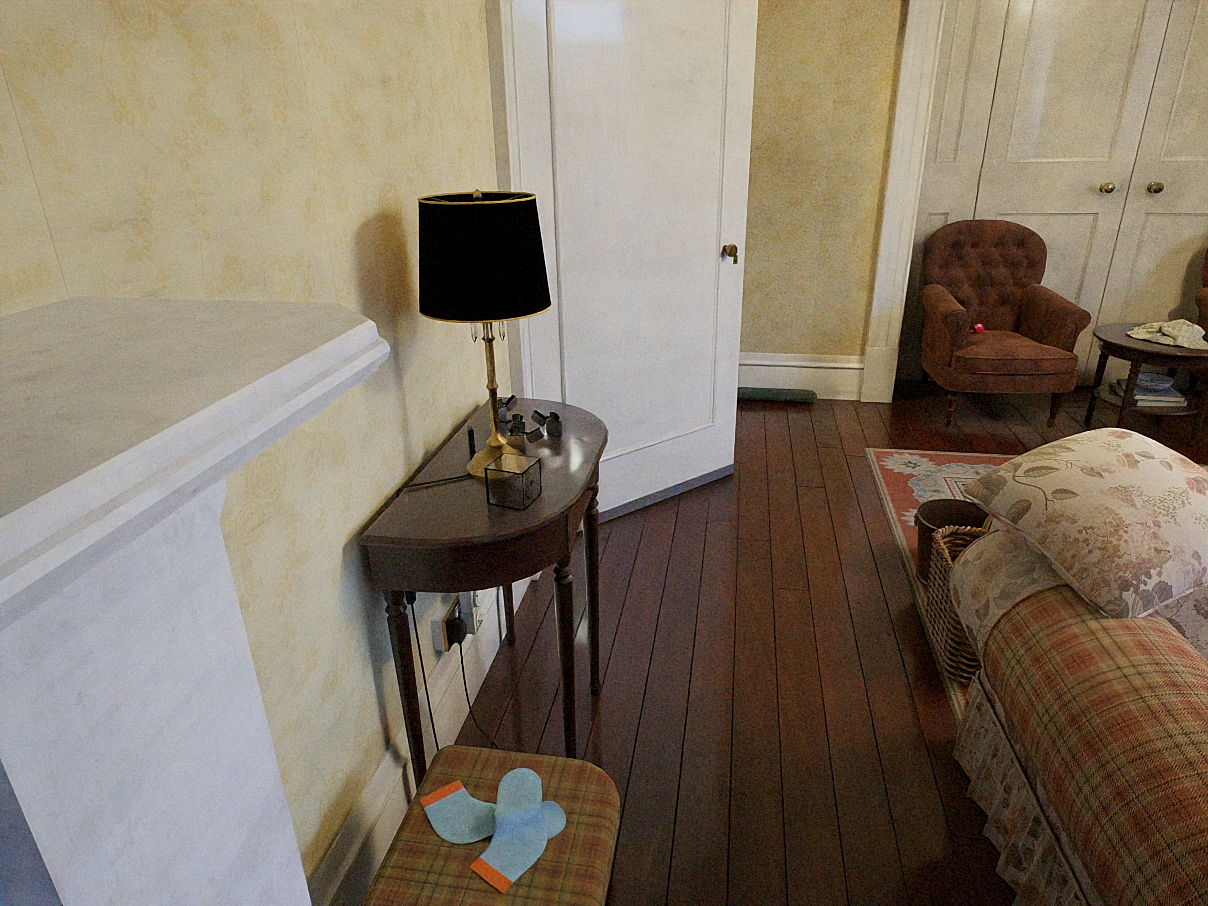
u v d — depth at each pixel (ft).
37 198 2.451
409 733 5.188
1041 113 12.732
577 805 4.236
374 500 4.885
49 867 1.758
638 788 5.908
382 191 4.775
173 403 1.592
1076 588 4.399
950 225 13.162
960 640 6.757
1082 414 13.016
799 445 11.981
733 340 10.192
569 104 7.683
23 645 1.663
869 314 13.292
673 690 6.911
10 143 2.352
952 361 12.106
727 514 9.945
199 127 3.156
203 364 1.847
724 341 10.093
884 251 12.724
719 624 7.795
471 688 6.737
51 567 1.176
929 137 13.105
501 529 4.530
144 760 2.033
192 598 2.184
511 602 7.335
